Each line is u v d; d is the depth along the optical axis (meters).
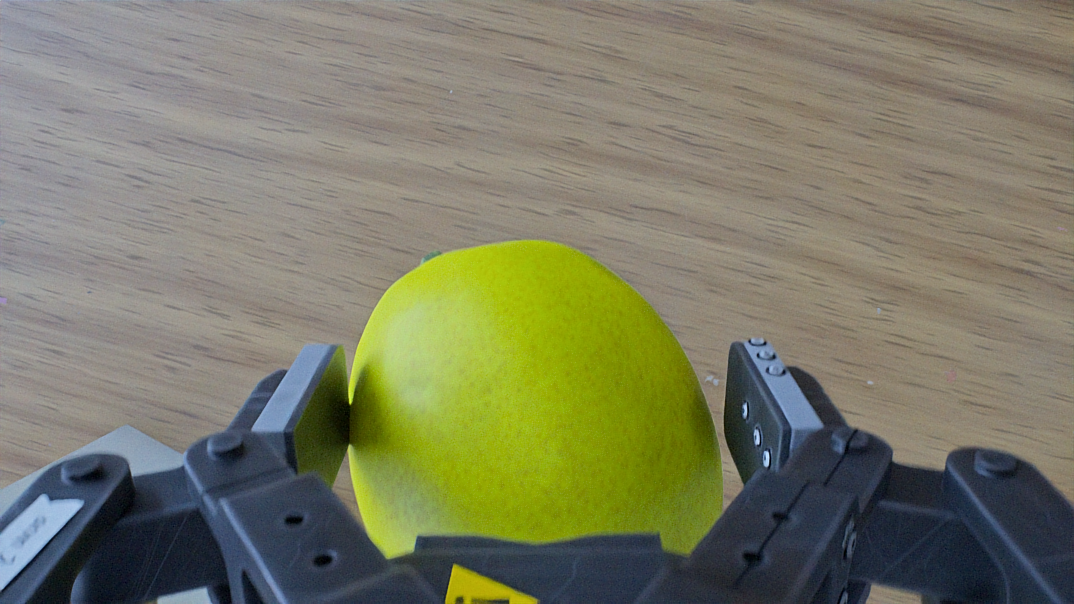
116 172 0.338
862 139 0.316
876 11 0.318
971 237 0.312
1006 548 0.104
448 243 0.327
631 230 0.321
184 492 0.123
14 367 0.338
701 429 0.163
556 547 0.106
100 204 0.338
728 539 0.096
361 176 0.330
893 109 0.316
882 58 0.317
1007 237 0.311
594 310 0.161
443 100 0.329
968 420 0.309
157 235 0.336
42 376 0.337
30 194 0.341
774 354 0.157
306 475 0.109
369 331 0.172
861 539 0.123
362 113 0.331
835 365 0.314
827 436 0.127
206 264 0.334
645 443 0.152
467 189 0.327
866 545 0.123
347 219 0.330
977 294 0.311
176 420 0.332
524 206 0.325
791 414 0.136
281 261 0.331
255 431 0.132
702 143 0.321
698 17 0.323
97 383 0.335
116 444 0.320
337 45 0.333
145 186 0.337
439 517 0.150
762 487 0.105
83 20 0.342
